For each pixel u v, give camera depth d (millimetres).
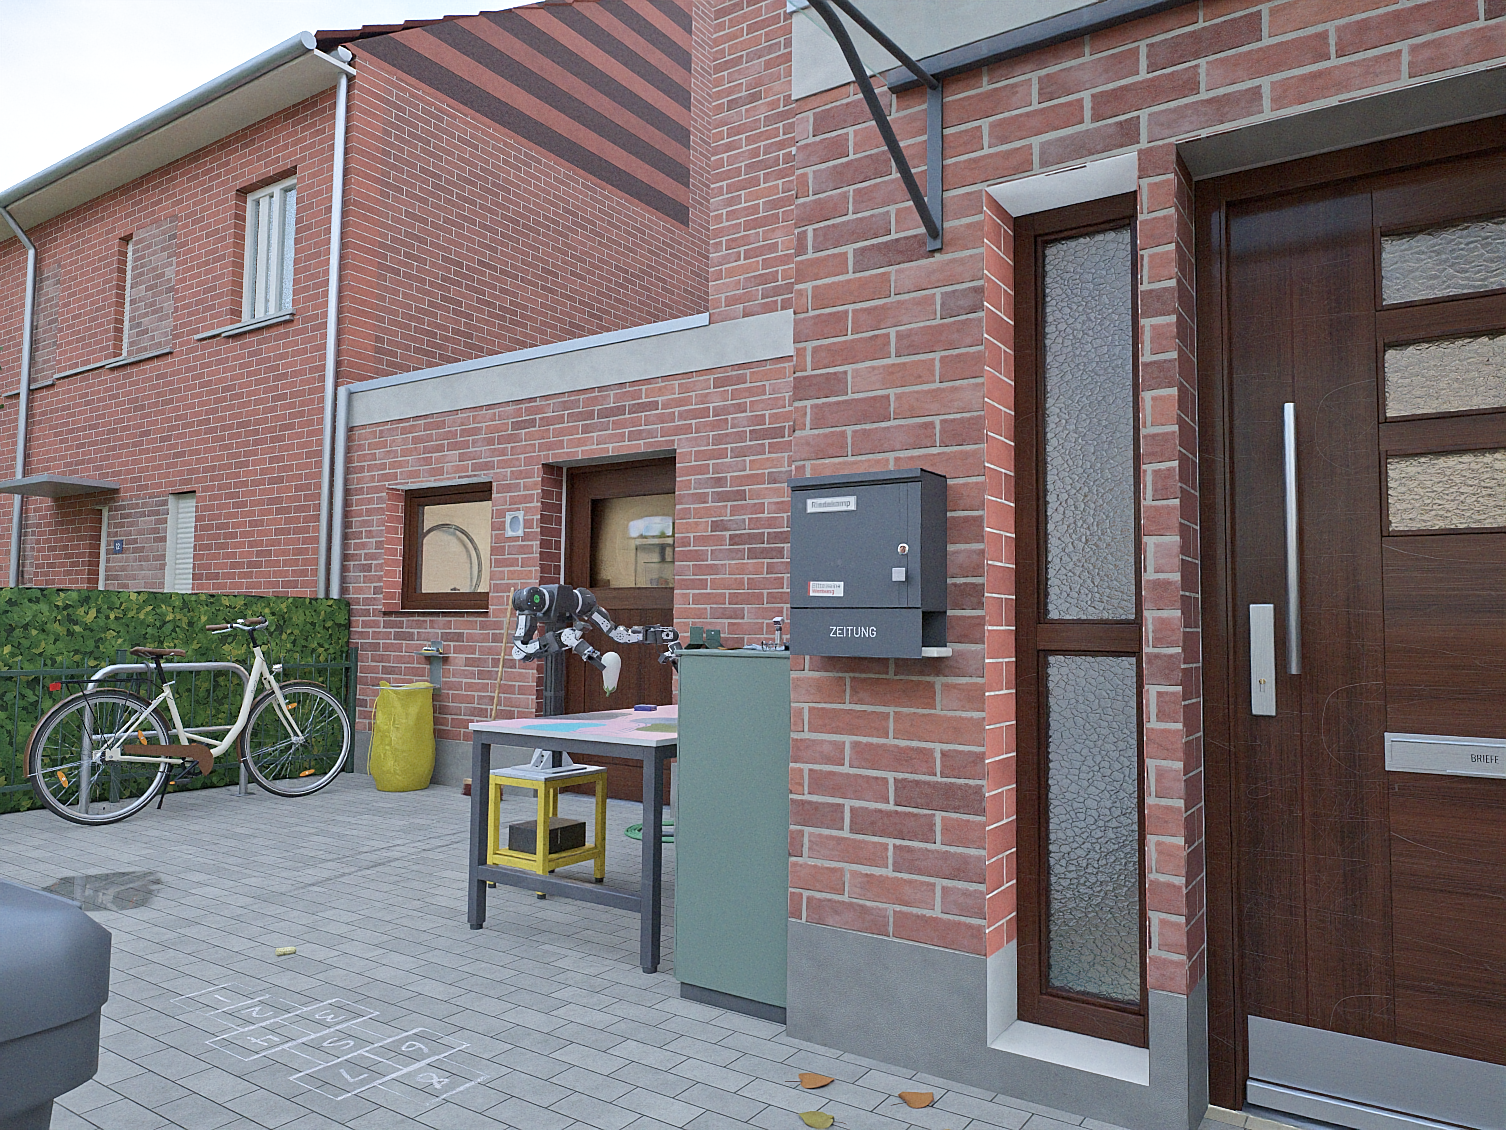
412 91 8281
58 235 10584
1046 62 2445
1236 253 2427
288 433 8058
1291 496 2263
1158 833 2202
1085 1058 2327
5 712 5627
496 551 6661
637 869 4507
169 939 3436
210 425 8710
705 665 2958
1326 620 2278
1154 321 2273
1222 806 2337
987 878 2408
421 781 6609
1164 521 2233
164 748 5613
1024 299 2649
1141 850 2423
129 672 5811
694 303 11401
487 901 3956
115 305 9800
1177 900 2172
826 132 2779
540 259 9433
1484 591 2123
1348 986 2213
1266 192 2363
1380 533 2231
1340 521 2274
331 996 2927
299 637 7093
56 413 10361
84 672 5911
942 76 2578
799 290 2795
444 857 4697
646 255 10720
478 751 3619
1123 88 2339
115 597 6113
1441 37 2002
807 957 2658
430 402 7107
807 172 2805
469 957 3285
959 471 2504
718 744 2916
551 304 9537
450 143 8594
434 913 3782
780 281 5548
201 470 8747
